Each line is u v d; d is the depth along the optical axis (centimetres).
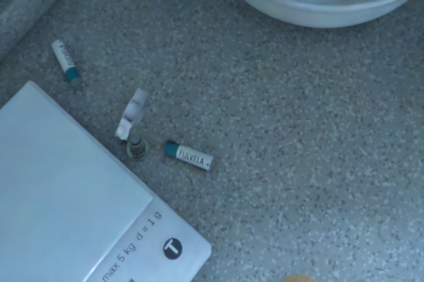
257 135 52.5
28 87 51.9
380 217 49.4
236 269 47.9
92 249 46.2
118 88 54.5
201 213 49.8
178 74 55.0
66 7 58.1
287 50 55.8
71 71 54.0
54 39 56.7
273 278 47.6
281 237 48.9
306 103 53.6
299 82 54.5
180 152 50.8
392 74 54.7
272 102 53.7
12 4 53.4
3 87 54.7
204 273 47.8
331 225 49.2
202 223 49.4
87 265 45.7
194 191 50.5
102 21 57.4
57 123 50.5
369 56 55.4
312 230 49.1
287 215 49.6
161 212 47.8
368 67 55.0
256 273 47.7
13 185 48.4
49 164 49.0
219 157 51.7
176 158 51.7
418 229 49.0
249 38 56.4
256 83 54.5
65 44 56.4
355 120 52.9
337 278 47.5
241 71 55.0
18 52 56.2
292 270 47.8
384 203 49.9
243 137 52.4
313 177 50.9
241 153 51.8
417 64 55.0
